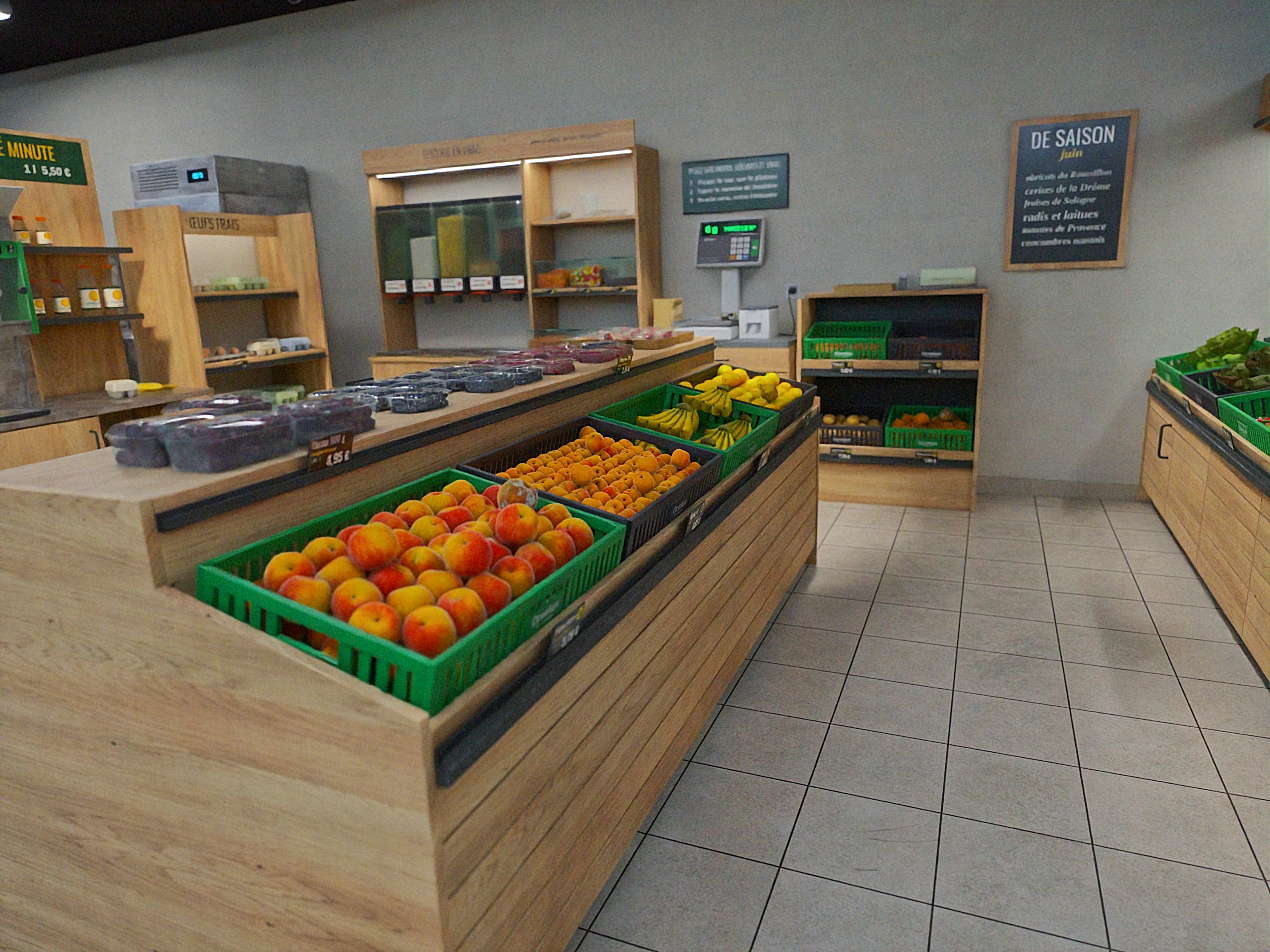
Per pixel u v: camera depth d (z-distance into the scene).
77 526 1.168
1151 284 3.929
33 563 1.231
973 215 4.160
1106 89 3.827
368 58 5.324
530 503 1.467
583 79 4.795
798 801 1.947
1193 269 3.851
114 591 1.168
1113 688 2.394
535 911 1.307
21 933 1.508
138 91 6.156
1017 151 4.002
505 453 1.866
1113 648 2.635
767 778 2.039
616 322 5.034
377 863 1.078
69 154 3.993
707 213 4.687
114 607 1.177
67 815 1.353
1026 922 1.567
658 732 1.784
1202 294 3.859
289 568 1.186
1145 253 3.911
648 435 2.165
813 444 3.228
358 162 5.533
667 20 4.534
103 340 4.200
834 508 4.256
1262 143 3.649
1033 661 2.572
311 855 1.128
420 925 1.072
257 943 1.224
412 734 1.000
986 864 1.721
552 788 1.336
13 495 1.212
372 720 1.022
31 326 3.484
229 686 1.116
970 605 3.004
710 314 4.813
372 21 5.252
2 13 4.971
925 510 4.161
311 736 1.073
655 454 2.122
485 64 5.015
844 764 2.083
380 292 5.286
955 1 3.983
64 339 4.023
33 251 3.692
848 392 4.581
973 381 4.315
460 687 1.104
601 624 1.423
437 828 1.037
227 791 1.170
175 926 1.301
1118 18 3.750
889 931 1.559
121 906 1.351
